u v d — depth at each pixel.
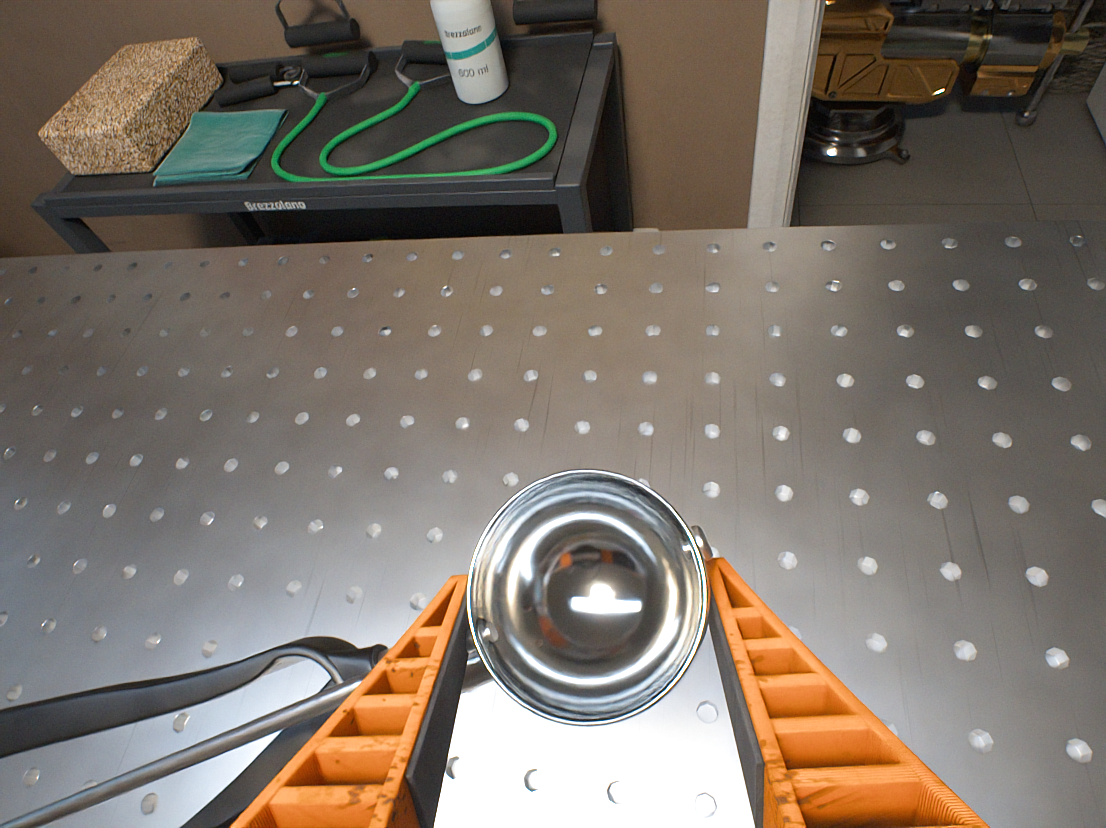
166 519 0.539
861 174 1.892
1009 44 1.654
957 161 1.857
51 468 0.594
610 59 0.869
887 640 0.396
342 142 0.858
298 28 0.935
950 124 1.949
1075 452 0.440
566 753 0.392
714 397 0.514
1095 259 0.524
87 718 0.146
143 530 0.537
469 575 0.122
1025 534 0.416
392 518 0.503
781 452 0.478
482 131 0.815
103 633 0.501
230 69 0.988
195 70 0.952
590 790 0.379
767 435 0.487
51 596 0.517
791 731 0.085
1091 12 2.015
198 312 0.679
